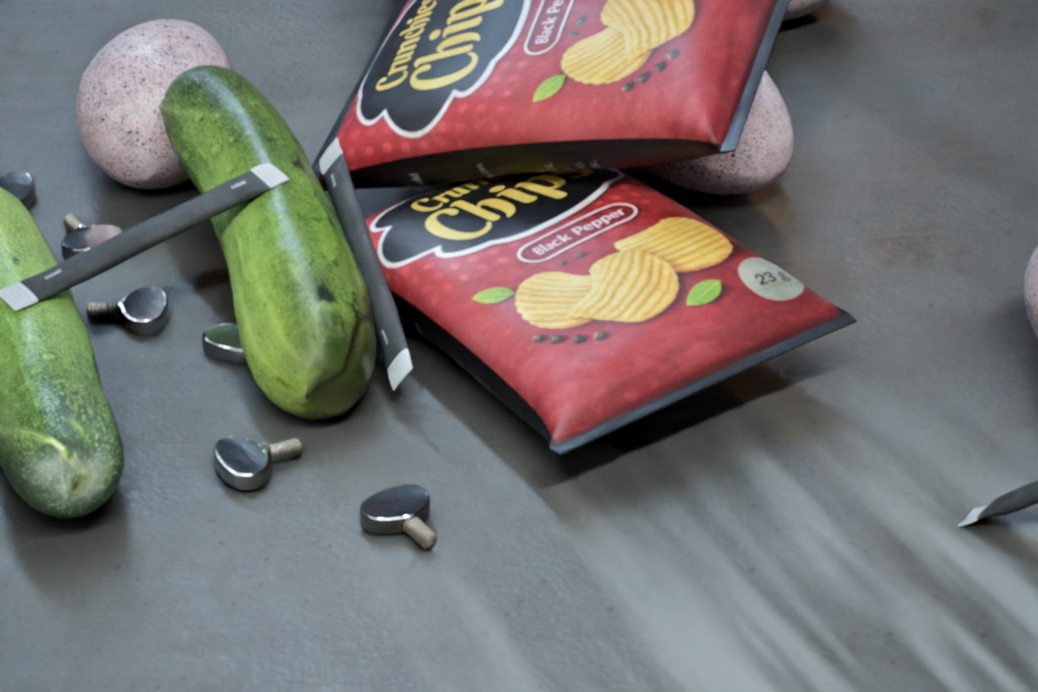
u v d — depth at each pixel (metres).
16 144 1.043
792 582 0.821
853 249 0.987
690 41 0.917
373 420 0.890
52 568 0.821
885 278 0.970
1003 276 0.973
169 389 0.903
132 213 1.000
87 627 0.797
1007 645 0.797
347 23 1.136
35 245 0.897
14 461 0.817
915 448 0.881
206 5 1.148
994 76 1.105
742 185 0.994
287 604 0.808
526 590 0.816
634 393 0.853
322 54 1.111
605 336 0.861
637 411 0.850
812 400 0.904
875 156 1.046
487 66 0.941
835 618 0.807
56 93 1.079
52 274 0.876
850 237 0.994
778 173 0.995
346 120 0.963
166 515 0.844
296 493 0.855
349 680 0.779
